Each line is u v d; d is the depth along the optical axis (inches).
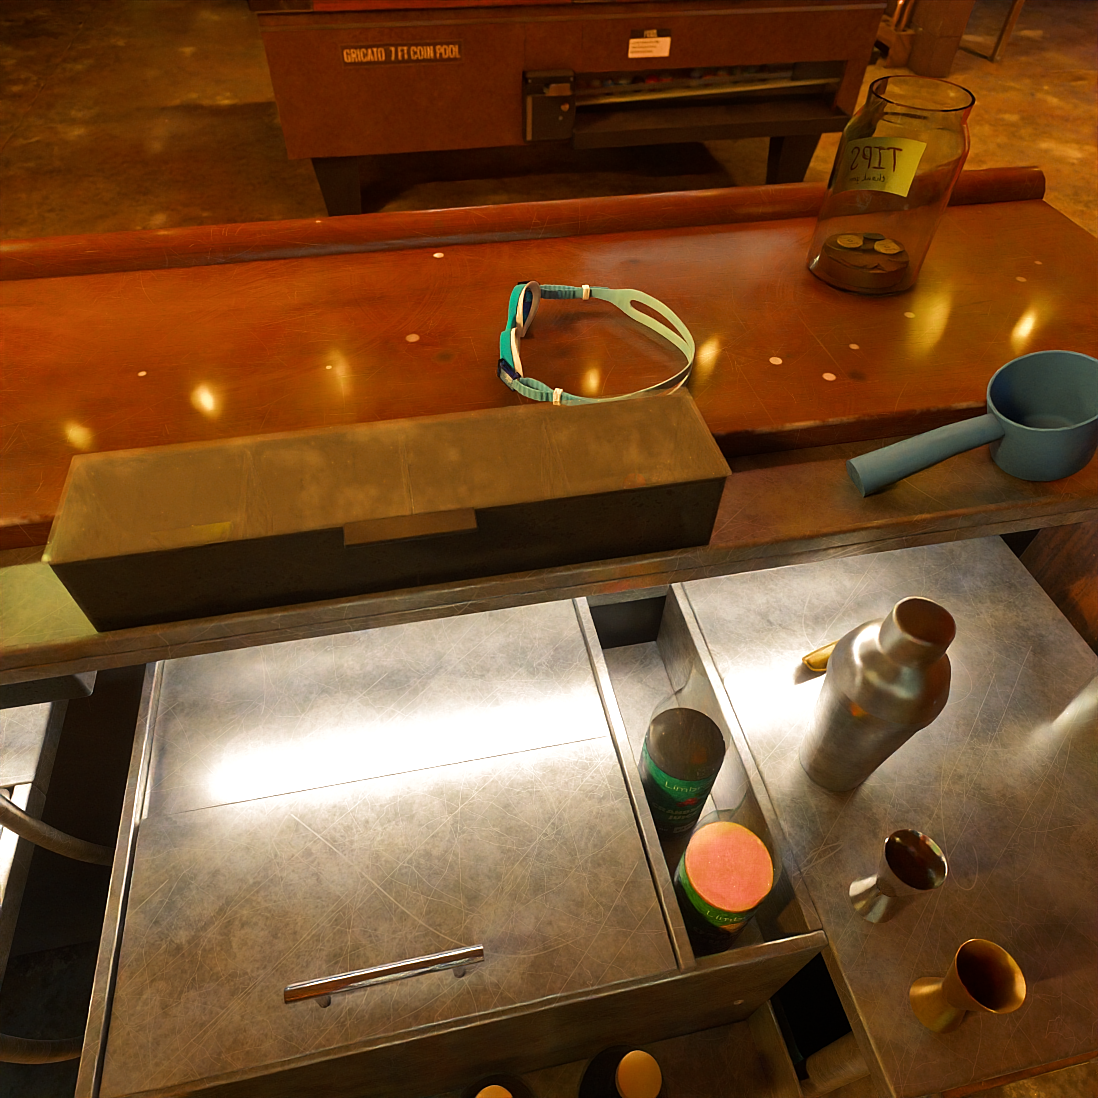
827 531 21.69
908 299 29.50
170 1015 21.99
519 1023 23.49
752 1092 30.97
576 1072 31.30
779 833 26.35
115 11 196.05
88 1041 21.37
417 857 25.06
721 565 21.71
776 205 33.57
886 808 26.99
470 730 28.44
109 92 158.22
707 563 21.48
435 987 22.58
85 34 183.16
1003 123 155.91
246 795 26.63
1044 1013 22.88
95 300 28.39
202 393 24.83
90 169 133.56
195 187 129.67
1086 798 27.38
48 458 22.64
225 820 25.76
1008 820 26.79
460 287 29.49
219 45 179.69
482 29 102.55
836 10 109.54
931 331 28.04
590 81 114.63
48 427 23.57
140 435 23.40
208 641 19.67
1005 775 27.90
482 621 31.76
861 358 26.82
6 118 147.98
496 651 30.79
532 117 108.80
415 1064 25.07
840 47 113.35
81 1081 20.76
